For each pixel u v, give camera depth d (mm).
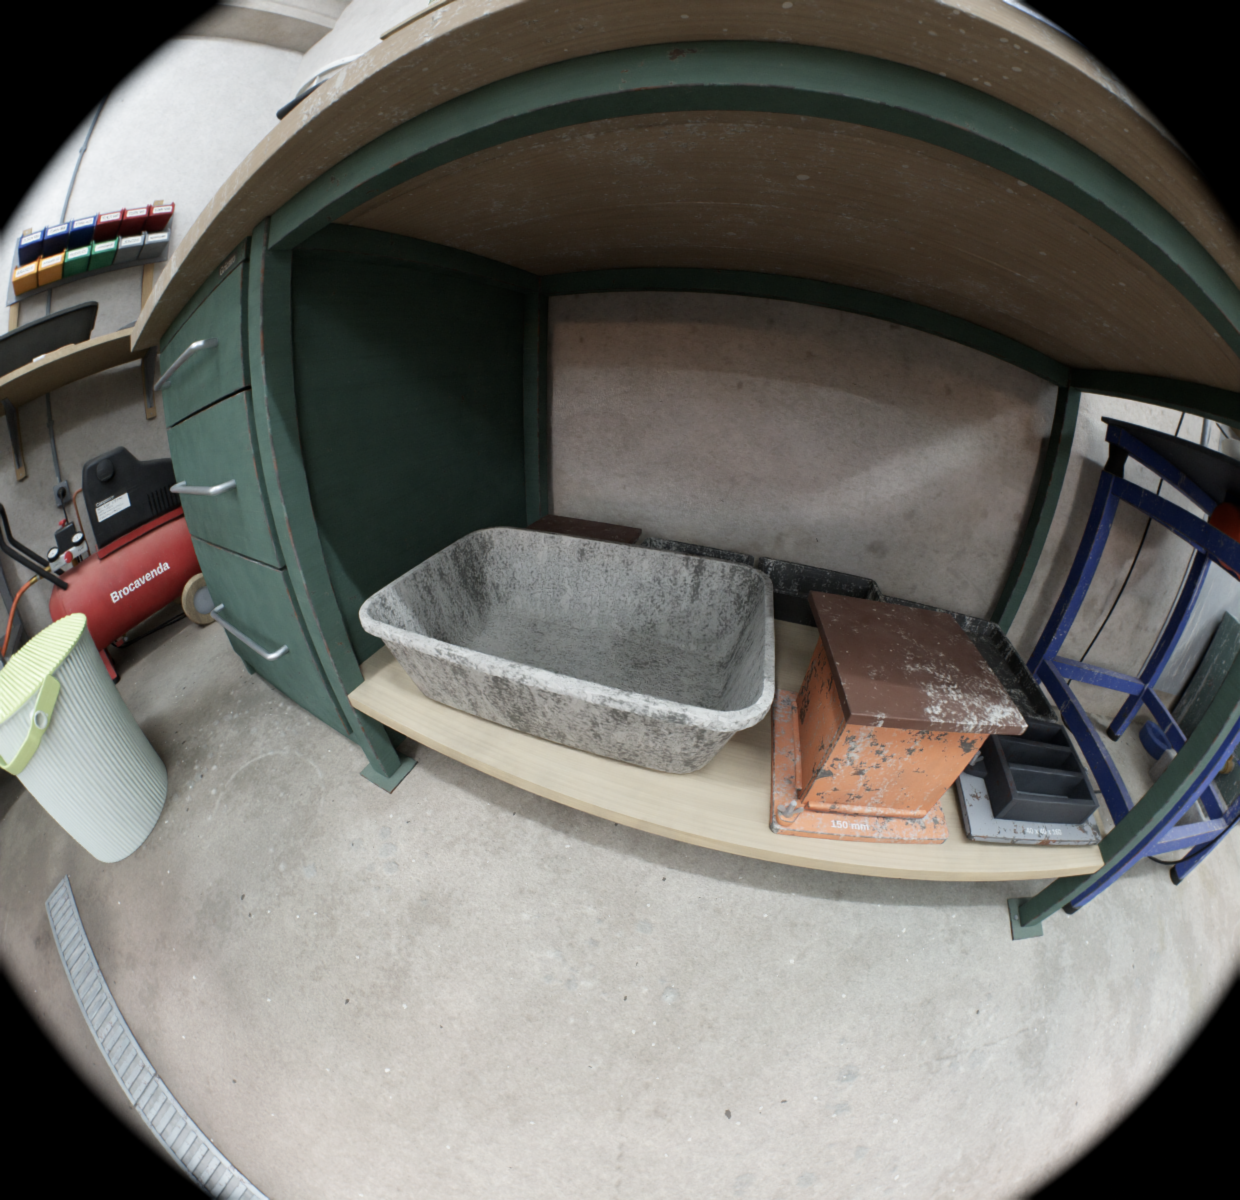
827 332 616
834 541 807
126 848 268
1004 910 342
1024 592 615
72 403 370
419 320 488
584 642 627
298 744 617
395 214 292
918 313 486
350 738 649
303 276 287
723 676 554
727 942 405
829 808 351
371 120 115
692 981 361
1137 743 522
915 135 83
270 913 335
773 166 213
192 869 328
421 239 390
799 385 687
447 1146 135
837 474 742
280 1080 128
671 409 796
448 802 575
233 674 743
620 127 180
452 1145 138
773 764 426
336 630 460
